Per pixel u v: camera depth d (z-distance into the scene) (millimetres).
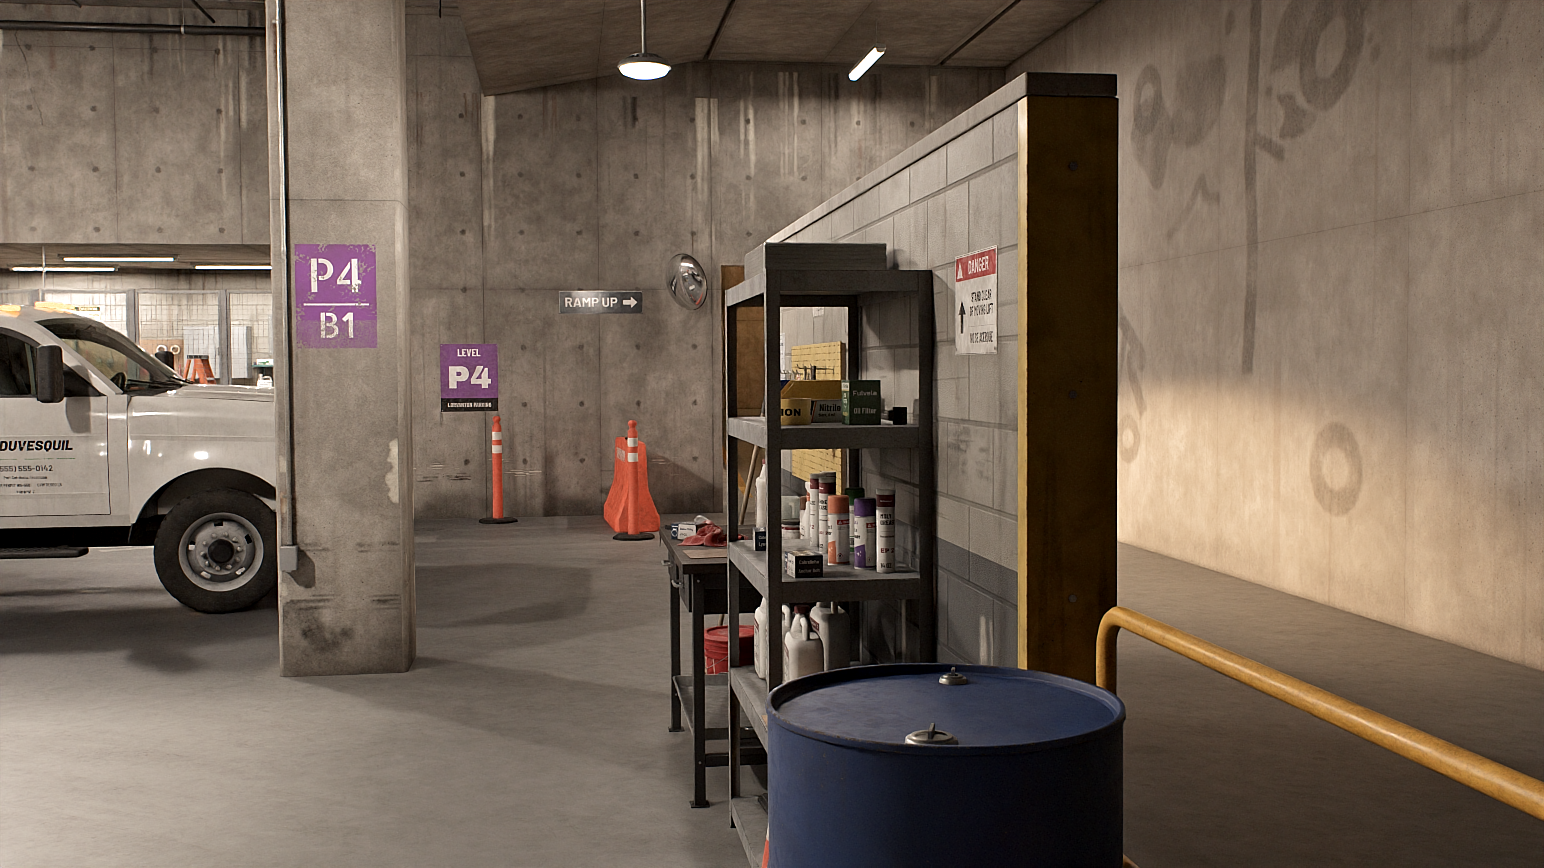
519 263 15097
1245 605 9262
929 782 2034
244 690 6981
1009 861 2041
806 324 5917
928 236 3928
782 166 15465
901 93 15624
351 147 7220
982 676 2564
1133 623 2794
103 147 14444
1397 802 5061
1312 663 7439
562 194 15133
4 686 7108
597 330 15245
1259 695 6724
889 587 3911
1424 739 1865
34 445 9038
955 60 15409
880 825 2059
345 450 7276
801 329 6043
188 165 14570
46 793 5285
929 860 2038
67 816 5008
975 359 3495
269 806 5107
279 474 7234
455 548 12550
